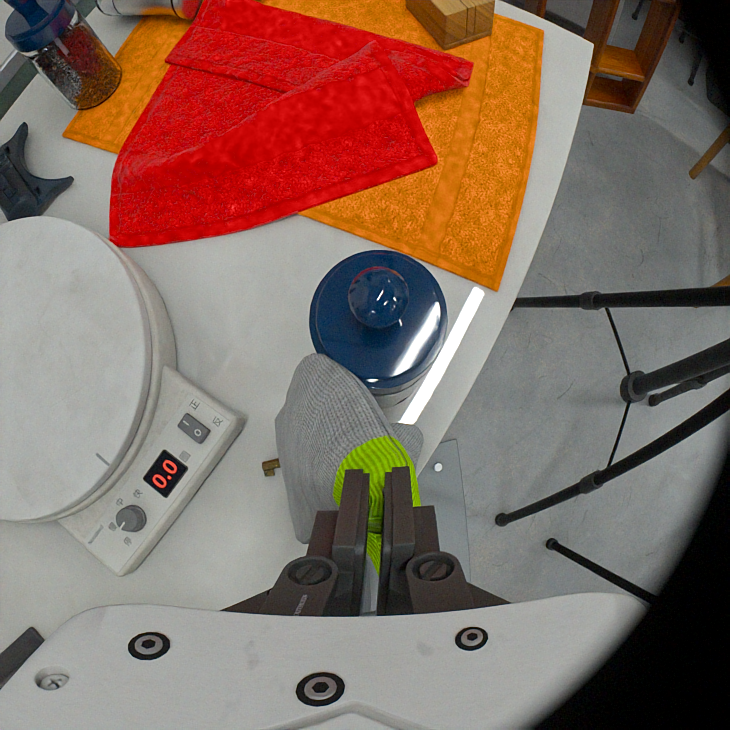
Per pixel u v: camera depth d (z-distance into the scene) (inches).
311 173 15.36
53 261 15.46
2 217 19.93
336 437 6.75
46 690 1.98
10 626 14.11
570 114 12.95
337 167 15.11
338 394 7.50
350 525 4.02
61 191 19.17
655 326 31.03
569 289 35.85
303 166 15.52
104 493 13.35
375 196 14.56
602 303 21.63
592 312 34.34
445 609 2.71
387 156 14.63
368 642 2.08
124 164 17.89
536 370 35.18
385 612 3.54
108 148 18.81
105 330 14.03
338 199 14.95
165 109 18.25
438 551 3.43
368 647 2.04
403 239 13.85
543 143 13.11
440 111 14.60
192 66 18.33
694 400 26.93
